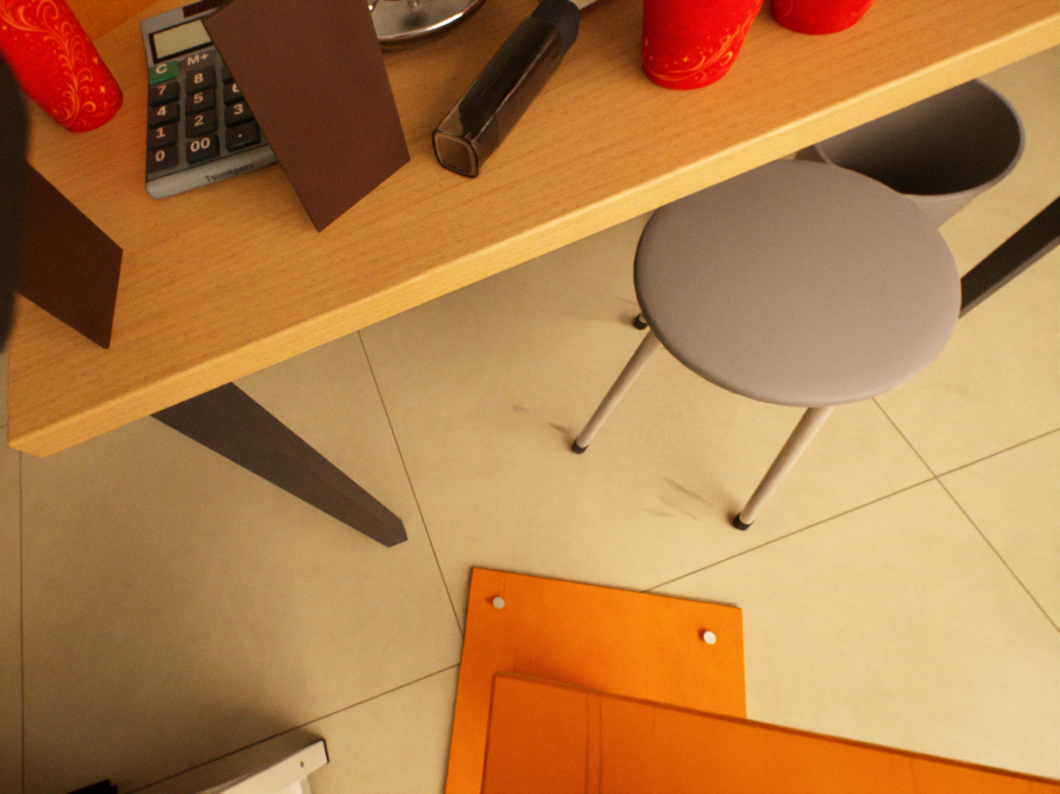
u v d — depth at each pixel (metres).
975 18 0.290
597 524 0.938
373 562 0.981
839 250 0.574
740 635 0.827
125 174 0.364
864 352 0.528
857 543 0.857
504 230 0.291
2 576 1.103
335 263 0.302
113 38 0.432
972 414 0.900
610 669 0.840
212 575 1.025
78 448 1.192
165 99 0.360
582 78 0.324
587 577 0.908
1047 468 0.851
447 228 0.298
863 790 0.190
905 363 0.519
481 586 0.920
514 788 0.208
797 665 0.810
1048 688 0.749
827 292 0.558
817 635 0.820
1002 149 0.789
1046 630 0.774
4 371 1.318
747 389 0.540
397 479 1.034
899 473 0.885
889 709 0.771
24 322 0.328
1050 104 1.096
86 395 0.298
